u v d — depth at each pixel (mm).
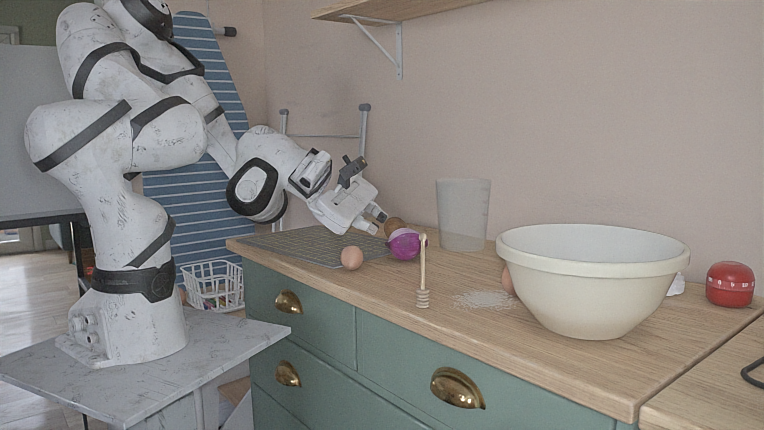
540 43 1081
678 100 884
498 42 1163
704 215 874
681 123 885
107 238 762
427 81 1350
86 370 760
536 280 634
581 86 1022
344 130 1662
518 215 1179
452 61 1276
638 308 610
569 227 799
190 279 1527
